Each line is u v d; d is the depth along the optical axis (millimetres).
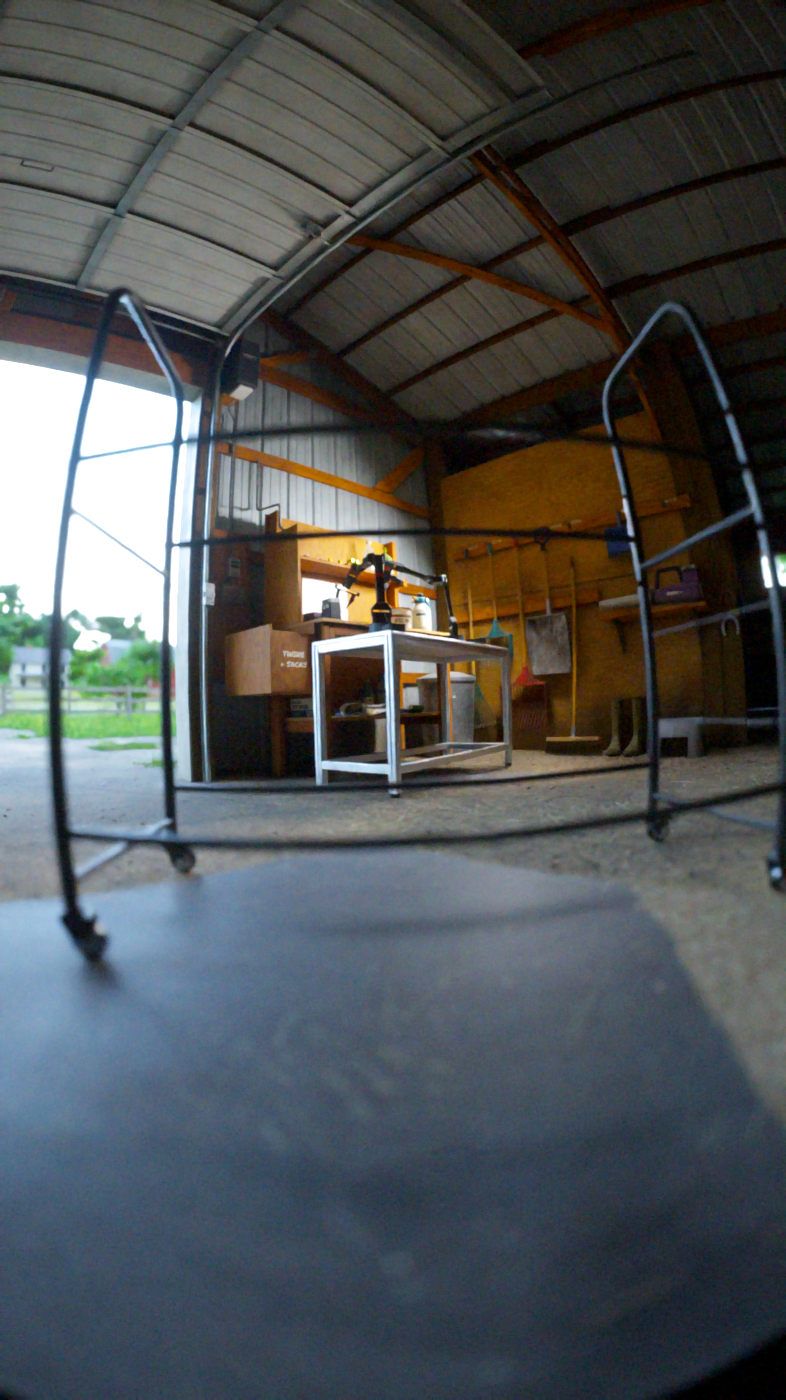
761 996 357
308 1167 263
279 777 2822
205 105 1049
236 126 1199
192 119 1119
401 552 4219
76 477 689
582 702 3369
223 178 1504
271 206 1730
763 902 588
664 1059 324
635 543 1129
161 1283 121
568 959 596
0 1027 394
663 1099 267
